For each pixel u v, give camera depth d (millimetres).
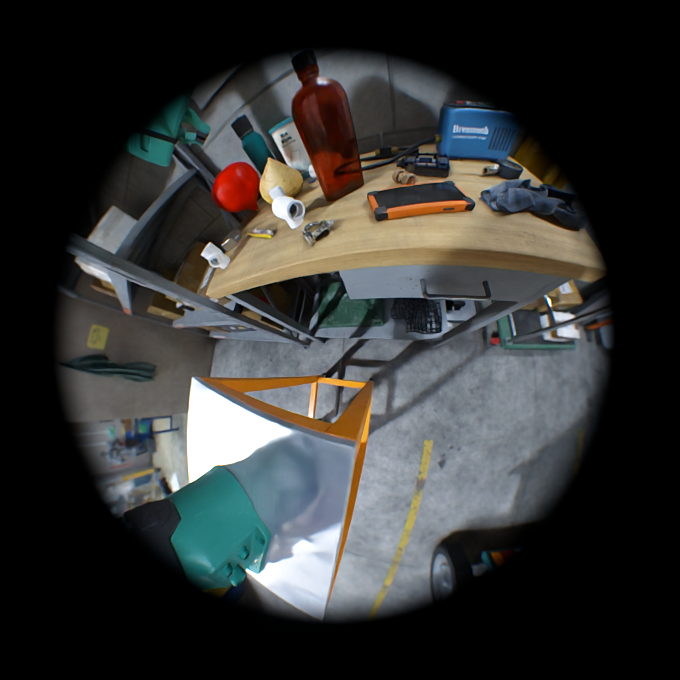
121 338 627
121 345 627
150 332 891
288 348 1195
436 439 658
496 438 504
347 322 812
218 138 186
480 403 611
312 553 78
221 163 264
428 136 179
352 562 489
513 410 503
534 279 118
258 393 1193
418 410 750
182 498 76
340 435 130
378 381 885
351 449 107
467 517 394
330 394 971
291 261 200
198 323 689
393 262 170
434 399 732
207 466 161
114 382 542
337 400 943
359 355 974
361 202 189
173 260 734
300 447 122
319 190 252
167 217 369
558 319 322
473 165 133
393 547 470
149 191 245
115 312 569
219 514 84
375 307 705
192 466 178
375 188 191
